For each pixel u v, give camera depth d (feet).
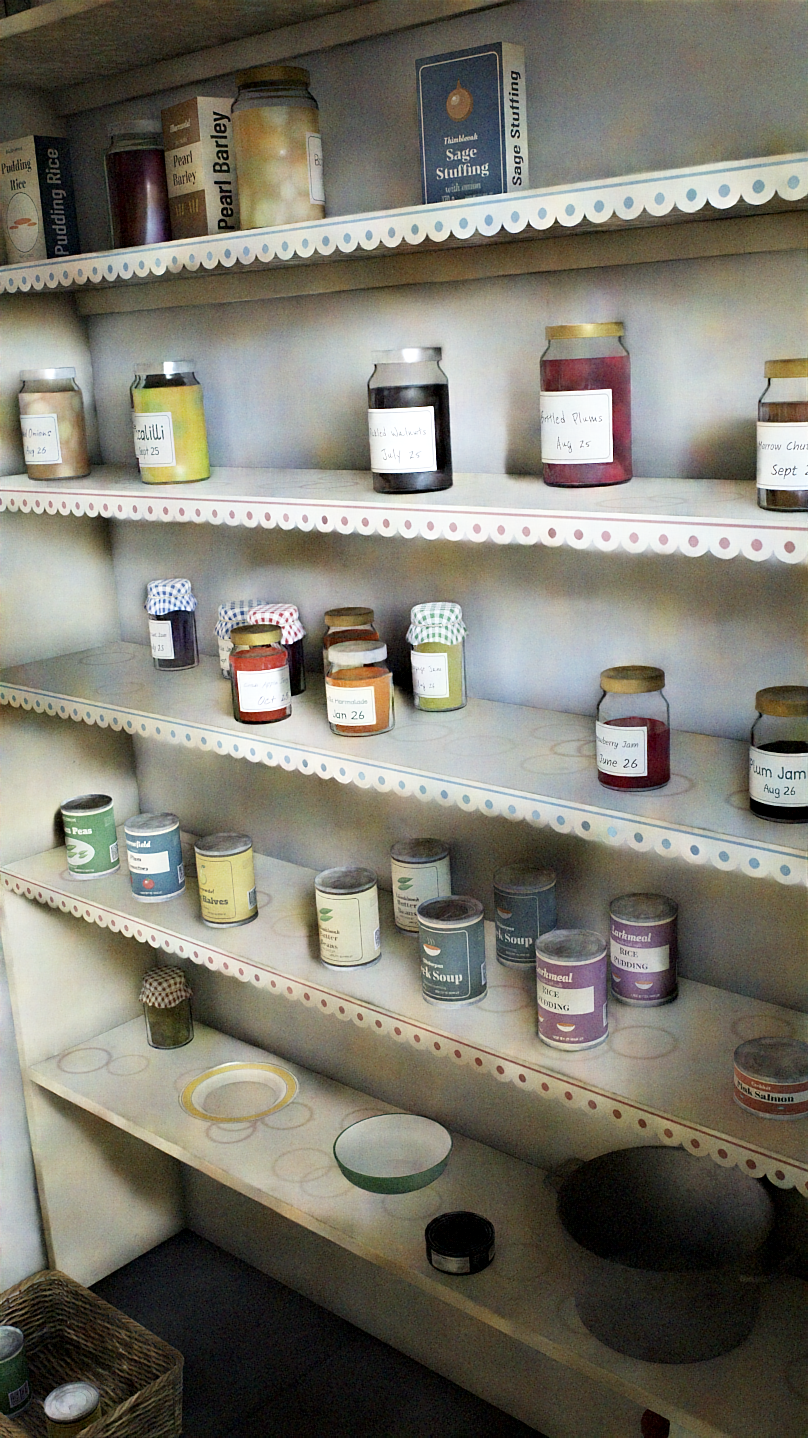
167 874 6.518
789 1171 4.256
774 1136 4.364
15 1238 7.730
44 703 6.465
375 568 6.087
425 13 5.183
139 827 6.492
